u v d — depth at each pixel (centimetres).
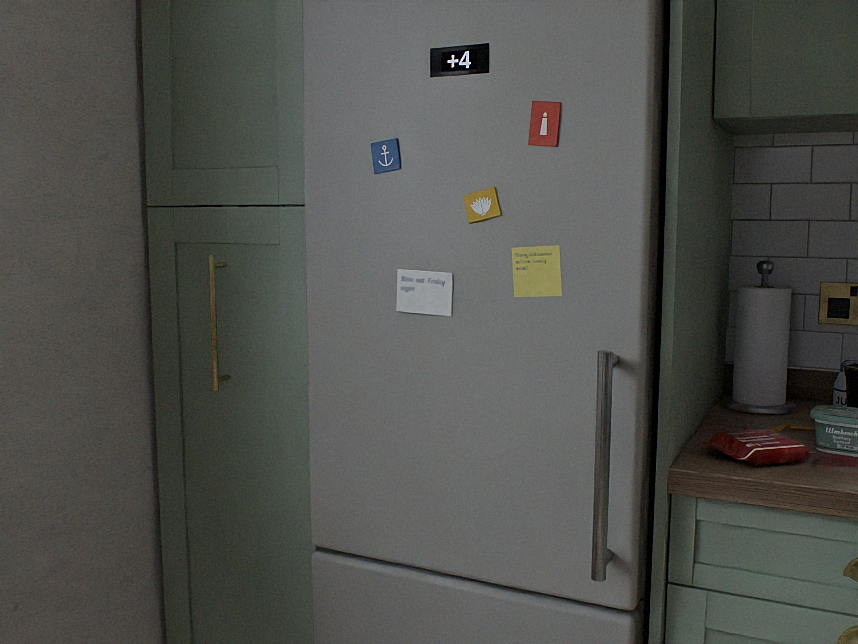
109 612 169.8
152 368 177.3
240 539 170.0
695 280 139.7
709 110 143.9
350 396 146.6
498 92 128.6
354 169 141.4
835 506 116.6
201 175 163.3
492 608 138.7
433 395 139.3
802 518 120.8
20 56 144.6
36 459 152.4
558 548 132.3
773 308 159.2
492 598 138.5
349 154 141.5
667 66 126.9
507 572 136.8
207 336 168.0
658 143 125.1
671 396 126.0
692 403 144.1
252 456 166.2
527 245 129.2
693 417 146.0
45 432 153.9
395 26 135.1
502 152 129.4
